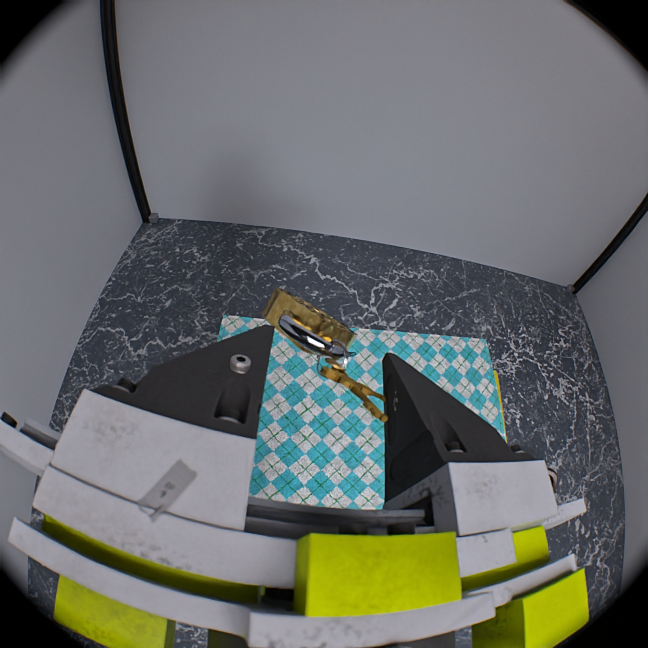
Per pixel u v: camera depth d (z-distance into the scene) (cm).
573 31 21.5
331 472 40.7
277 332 52.2
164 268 57.3
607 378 55.2
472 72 34.6
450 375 51.7
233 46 34.3
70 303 42.3
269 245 63.9
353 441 43.6
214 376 8.0
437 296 62.1
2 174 20.9
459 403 10.4
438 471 7.2
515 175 48.9
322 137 48.6
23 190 25.8
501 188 52.0
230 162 53.5
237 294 56.0
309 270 61.3
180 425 5.8
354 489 39.6
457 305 61.5
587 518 36.6
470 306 61.9
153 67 35.5
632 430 42.8
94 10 21.0
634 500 34.6
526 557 5.7
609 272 57.7
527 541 6.1
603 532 34.1
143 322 50.0
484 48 30.4
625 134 32.5
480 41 29.6
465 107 40.1
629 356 48.7
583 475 42.0
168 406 6.4
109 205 49.0
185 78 38.3
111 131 41.9
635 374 45.8
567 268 66.4
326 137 48.6
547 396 51.7
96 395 5.5
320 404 46.3
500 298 64.8
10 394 27.4
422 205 58.8
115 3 22.8
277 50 35.3
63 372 41.1
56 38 18.0
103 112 37.4
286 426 43.7
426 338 55.4
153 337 48.8
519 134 41.6
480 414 48.0
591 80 27.4
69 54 22.5
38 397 34.0
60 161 31.7
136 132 46.2
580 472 42.4
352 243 67.3
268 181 57.1
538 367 55.5
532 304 65.6
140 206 60.0
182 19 28.9
